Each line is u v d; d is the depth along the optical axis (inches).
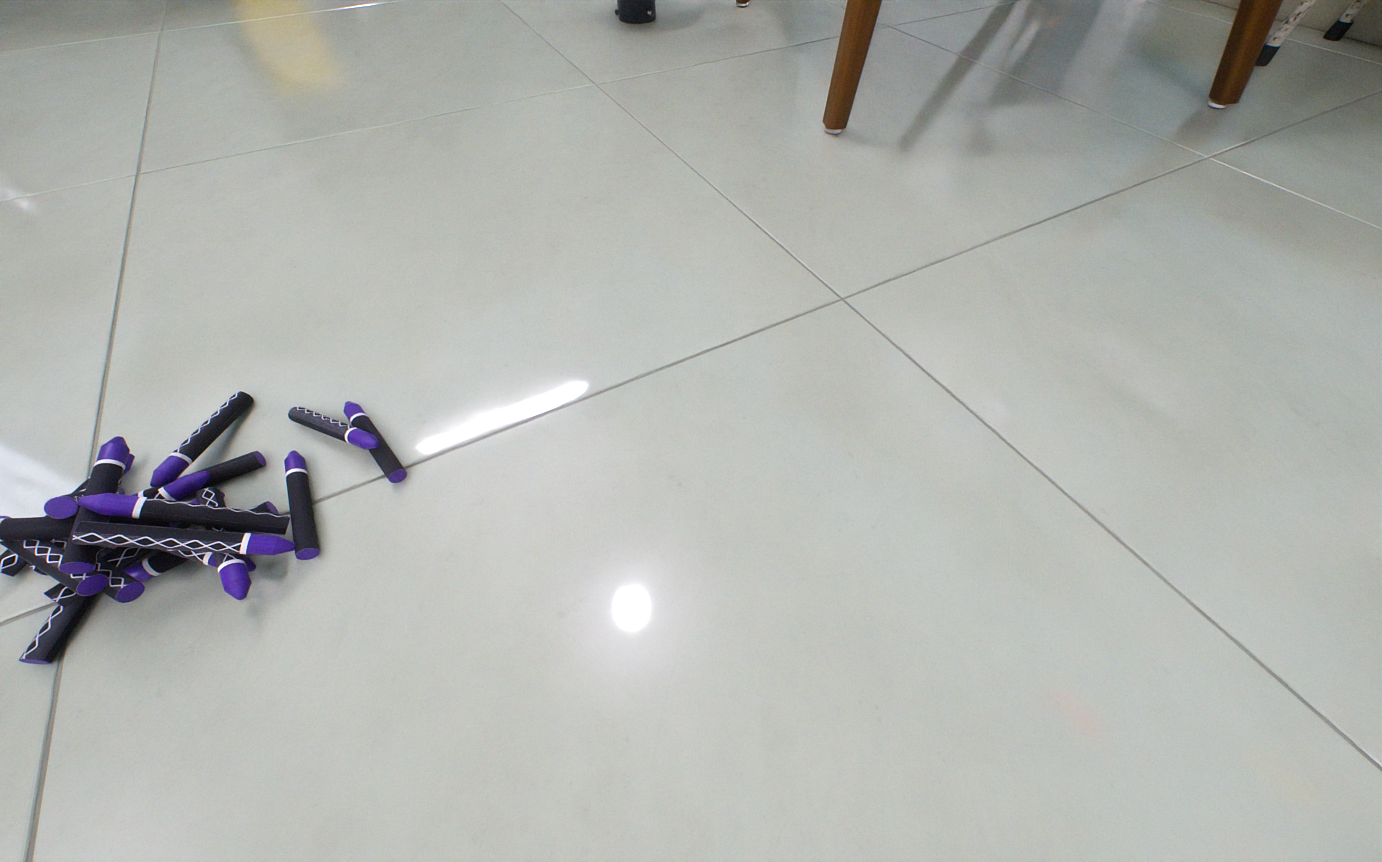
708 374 16.64
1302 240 21.40
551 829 9.61
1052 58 33.98
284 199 22.91
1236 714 10.83
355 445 14.06
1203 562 12.86
